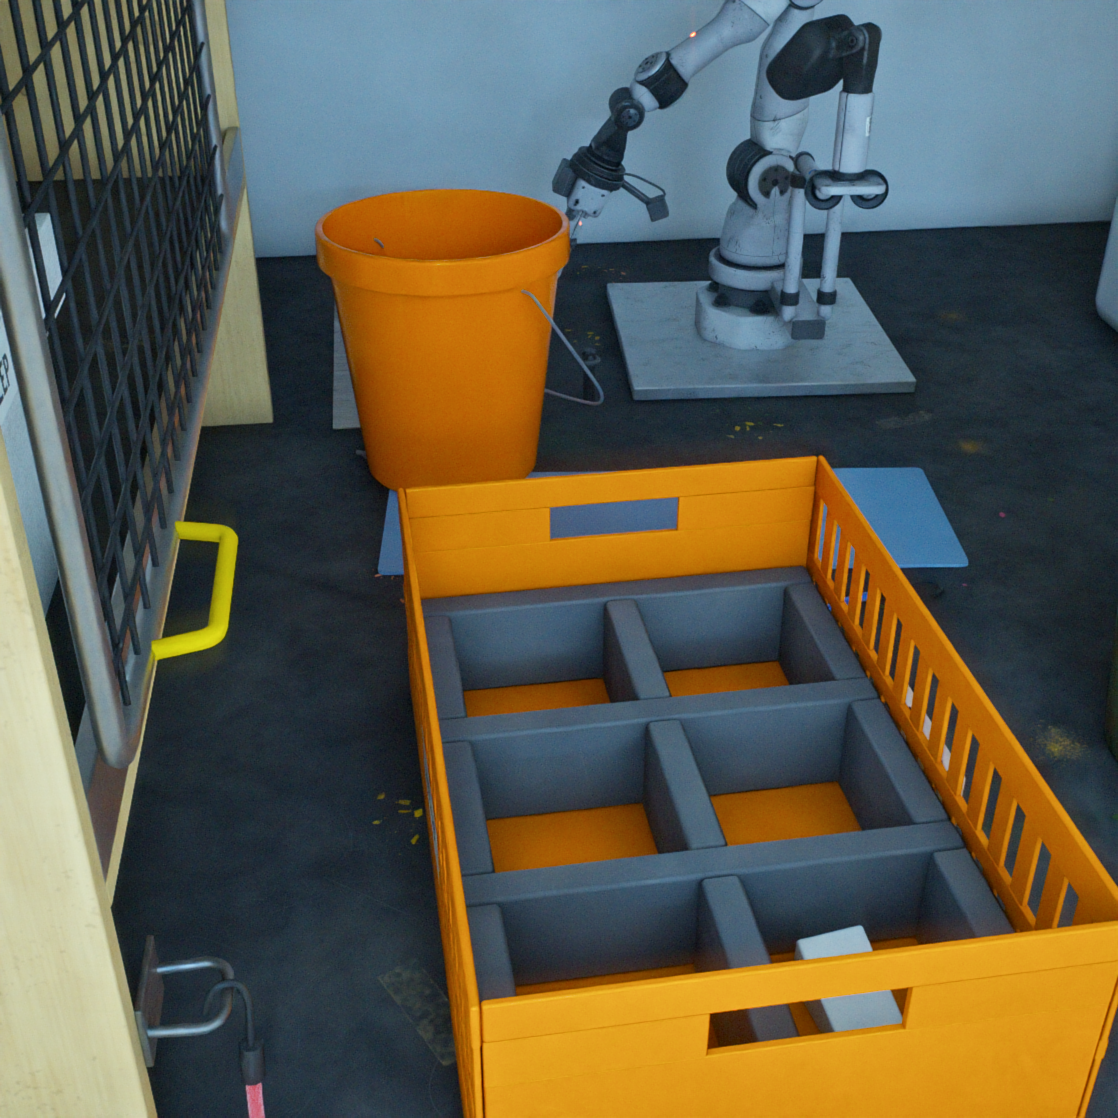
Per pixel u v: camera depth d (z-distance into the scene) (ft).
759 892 3.132
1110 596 4.577
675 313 6.408
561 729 3.510
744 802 3.689
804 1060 2.555
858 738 3.547
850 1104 2.643
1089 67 7.195
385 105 6.855
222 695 4.134
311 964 3.281
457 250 5.288
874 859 3.137
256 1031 3.121
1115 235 6.219
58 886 2.039
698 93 7.014
